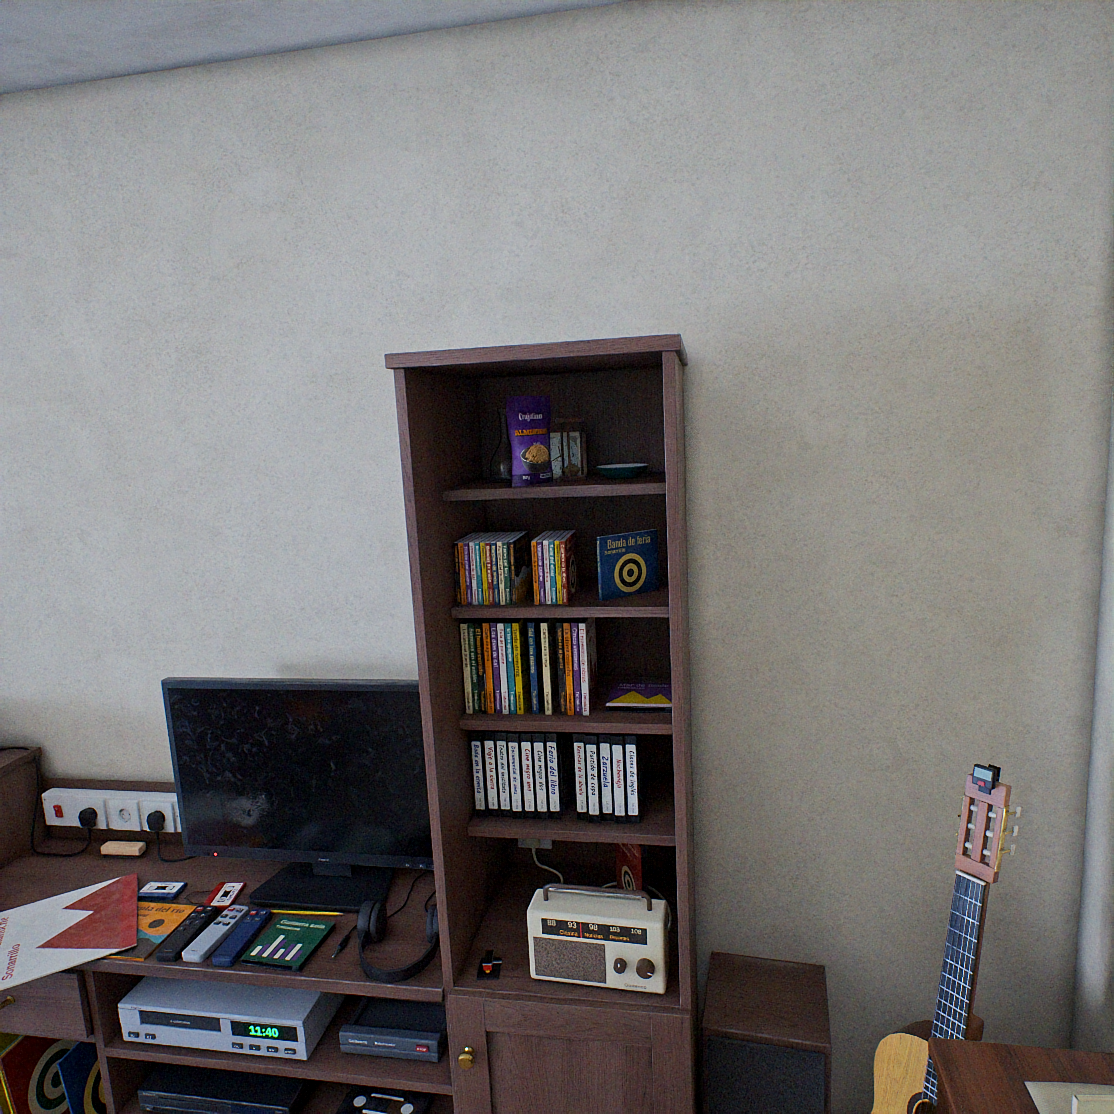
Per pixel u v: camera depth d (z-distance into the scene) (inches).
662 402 67.22
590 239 66.76
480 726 62.72
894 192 62.07
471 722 62.80
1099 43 58.01
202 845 75.75
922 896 71.31
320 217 70.56
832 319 64.44
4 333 78.20
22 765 83.42
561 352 50.37
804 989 67.07
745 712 71.34
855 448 65.82
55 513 80.68
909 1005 73.30
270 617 78.30
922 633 67.40
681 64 63.22
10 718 86.10
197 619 79.82
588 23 63.93
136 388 76.66
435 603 58.02
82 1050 74.35
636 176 65.26
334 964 63.64
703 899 75.17
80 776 85.75
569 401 68.61
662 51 63.31
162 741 83.08
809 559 68.03
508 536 63.46
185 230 73.03
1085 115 58.93
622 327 67.52
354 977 62.01
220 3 60.34
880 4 60.07
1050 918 69.59
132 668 82.20
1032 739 67.27
